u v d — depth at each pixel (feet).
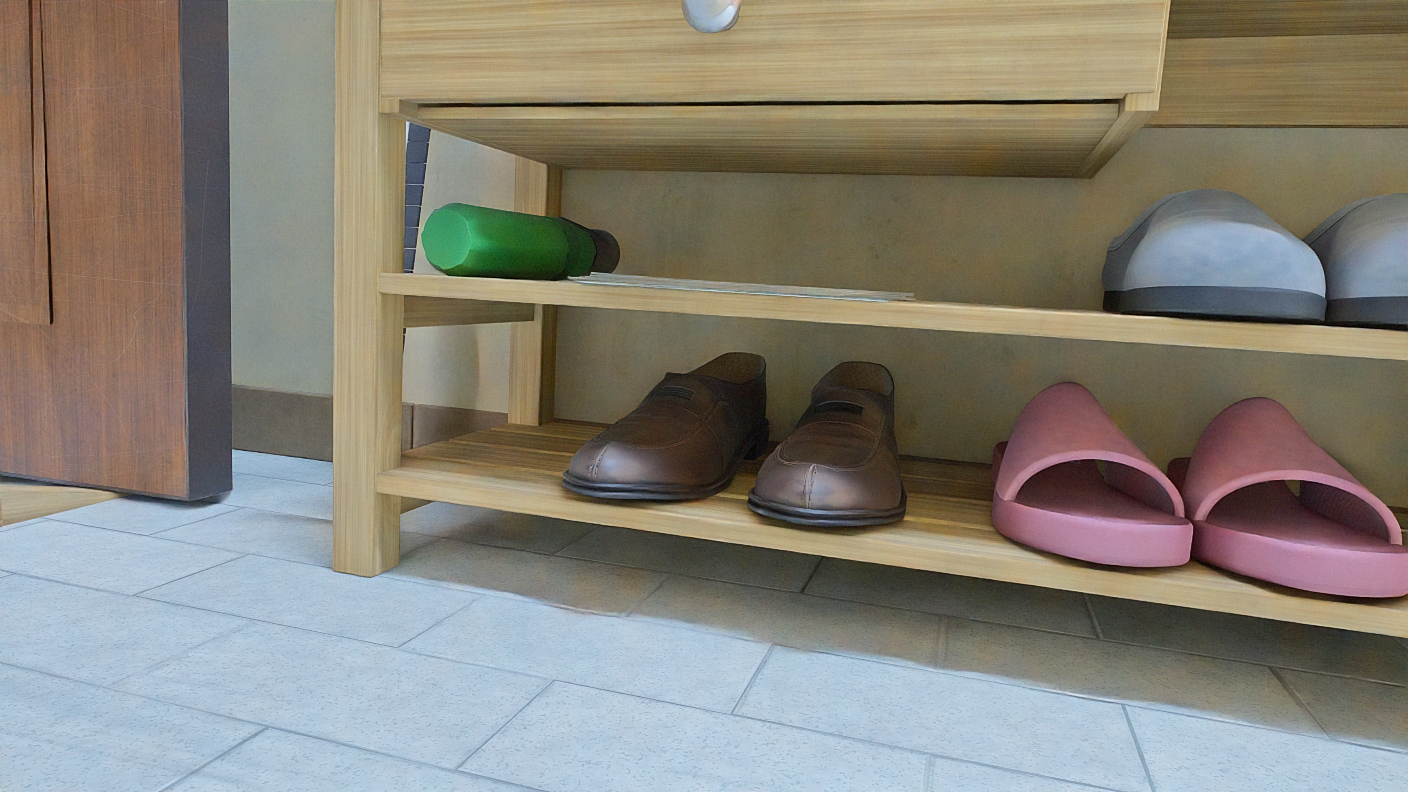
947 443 2.651
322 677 1.579
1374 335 1.462
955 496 2.161
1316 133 2.300
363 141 1.974
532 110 1.925
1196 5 1.999
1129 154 2.432
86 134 2.503
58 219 2.560
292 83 3.200
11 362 2.662
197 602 1.888
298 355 3.311
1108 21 1.519
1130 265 1.690
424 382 3.163
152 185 2.462
